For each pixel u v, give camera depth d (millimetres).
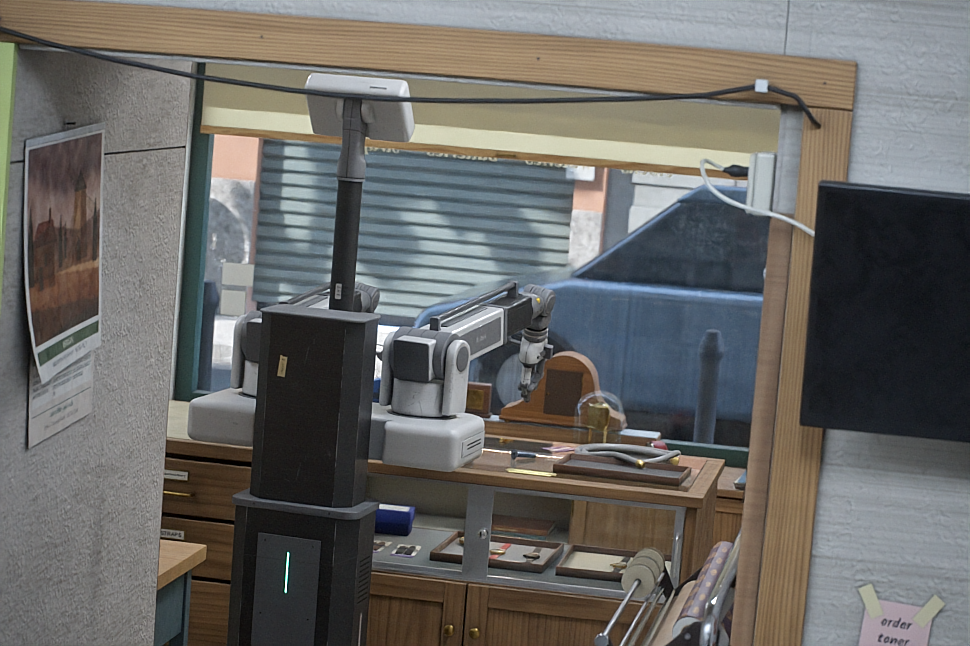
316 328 5208
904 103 3290
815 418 3257
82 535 3993
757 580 3392
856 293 3186
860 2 3288
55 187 3691
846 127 3298
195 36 3438
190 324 8791
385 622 5950
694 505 5797
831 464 3352
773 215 3305
